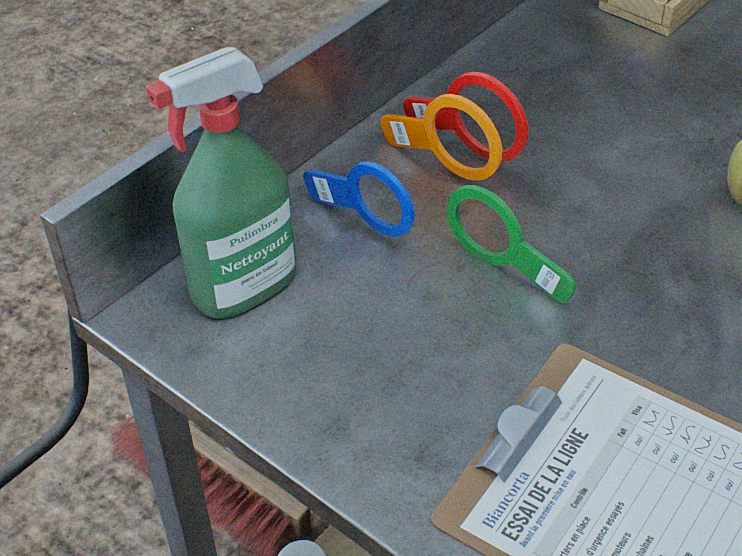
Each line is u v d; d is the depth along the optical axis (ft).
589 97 4.309
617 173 4.002
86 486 6.667
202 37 9.860
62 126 9.034
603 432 3.212
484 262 3.709
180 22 10.028
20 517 6.529
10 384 7.213
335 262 3.722
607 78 4.390
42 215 3.275
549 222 3.835
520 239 3.541
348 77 4.039
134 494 6.623
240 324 3.540
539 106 4.277
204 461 6.609
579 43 4.556
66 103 9.242
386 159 4.079
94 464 6.775
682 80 4.372
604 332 3.489
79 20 10.080
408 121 3.992
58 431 3.846
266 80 3.703
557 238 3.780
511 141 4.136
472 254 3.733
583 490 3.079
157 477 4.116
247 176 3.259
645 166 4.026
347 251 3.756
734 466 3.124
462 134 4.046
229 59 3.052
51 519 6.516
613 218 3.842
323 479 3.136
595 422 3.236
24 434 6.938
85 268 3.438
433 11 4.268
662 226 3.811
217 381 3.384
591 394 3.306
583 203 3.897
